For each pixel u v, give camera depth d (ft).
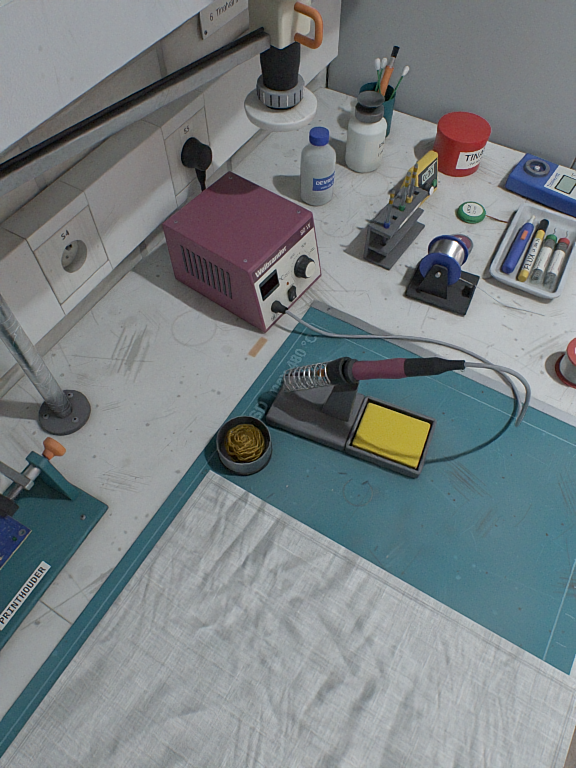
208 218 2.302
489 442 2.129
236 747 1.602
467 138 2.814
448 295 2.495
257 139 3.127
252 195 2.378
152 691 1.678
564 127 2.981
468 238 2.659
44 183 1.998
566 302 2.513
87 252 2.125
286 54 1.866
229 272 2.229
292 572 1.867
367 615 1.794
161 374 2.306
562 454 2.101
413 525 1.957
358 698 1.668
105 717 1.641
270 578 1.856
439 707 1.655
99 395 2.252
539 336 2.410
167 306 2.500
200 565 1.879
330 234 2.743
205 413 2.208
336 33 3.070
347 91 3.496
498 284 2.570
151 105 1.626
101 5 0.887
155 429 2.170
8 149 1.811
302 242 2.350
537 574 1.866
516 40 2.792
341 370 1.852
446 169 2.958
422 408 2.208
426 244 2.707
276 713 1.648
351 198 2.885
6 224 1.883
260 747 1.602
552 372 2.311
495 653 1.733
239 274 2.193
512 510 1.985
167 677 1.699
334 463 2.083
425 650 1.739
